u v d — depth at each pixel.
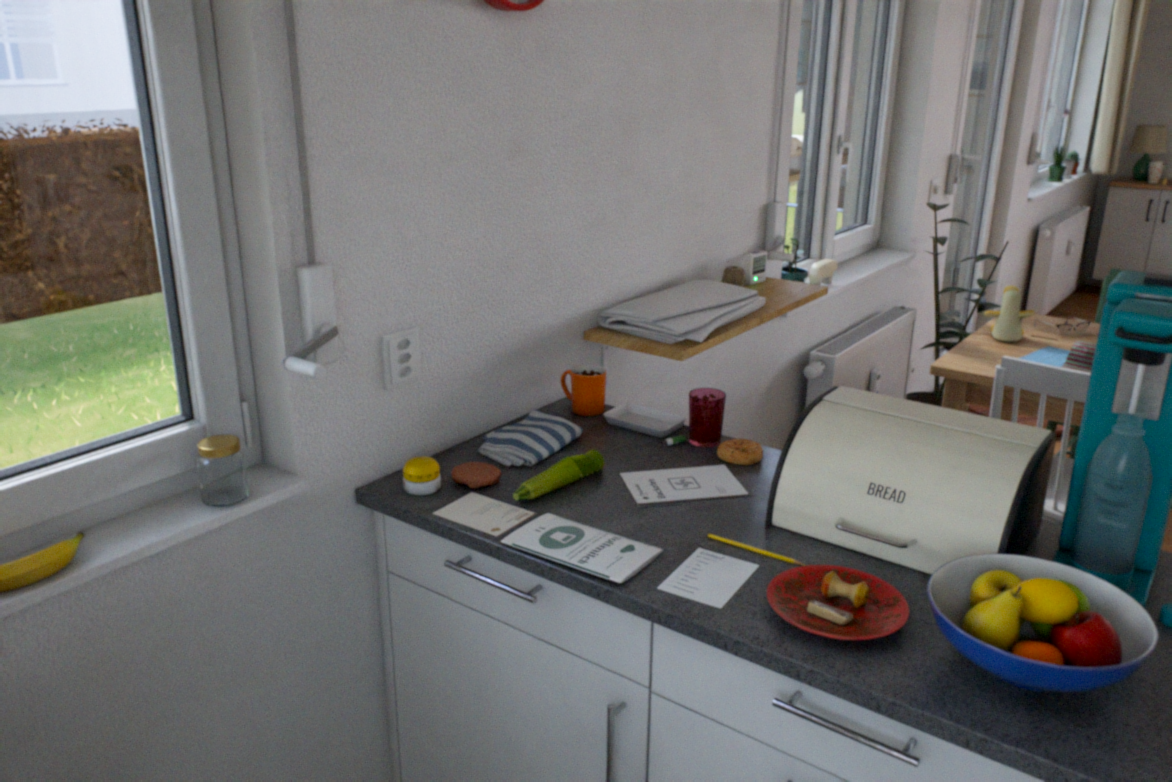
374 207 1.704
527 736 1.754
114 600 1.461
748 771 1.463
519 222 2.024
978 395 3.042
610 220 2.285
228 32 1.482
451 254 1.882
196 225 1.517
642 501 1.757
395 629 1.910
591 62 2.106
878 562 1.560
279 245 1.563
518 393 2.140
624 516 1.704
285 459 1.699
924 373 4.590
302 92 1.540
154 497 1.579
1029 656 1.218
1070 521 1.537
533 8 1.925
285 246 1.573
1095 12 6.264
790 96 2.894
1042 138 5.947
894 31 3.742
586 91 2.113
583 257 2.229
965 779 1.248
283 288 1.587
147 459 1.533
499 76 1.888
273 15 1.472
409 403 1.874
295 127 1.542
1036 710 1.218
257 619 1.685
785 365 3.274
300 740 1.828
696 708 1.492
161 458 1.552
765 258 2.746
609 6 2.116
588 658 1.605
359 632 1.894
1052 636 1.245
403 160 1.736
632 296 2.428
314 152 1.581
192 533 1.509
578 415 2.163
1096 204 7.127
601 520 1.689
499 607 1.706
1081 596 1.280
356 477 1.803
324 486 1.745
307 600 1.769
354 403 1.761
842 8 3.367
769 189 2.910
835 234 3.764
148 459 1.534
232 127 1.539
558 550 1.568
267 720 1.752
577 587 1.519
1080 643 1.211
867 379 3.597
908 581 1.506
